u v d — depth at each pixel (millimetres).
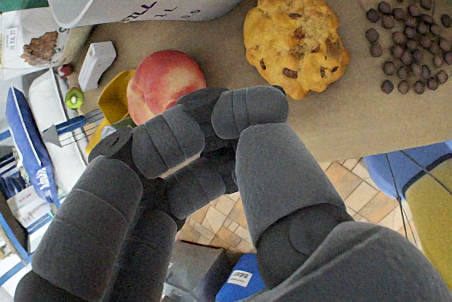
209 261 1713
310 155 61
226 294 1317
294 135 70
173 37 223
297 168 53
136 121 196
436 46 98
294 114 198
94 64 258
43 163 445
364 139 172
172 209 87
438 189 505
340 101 170
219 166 92
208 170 93
